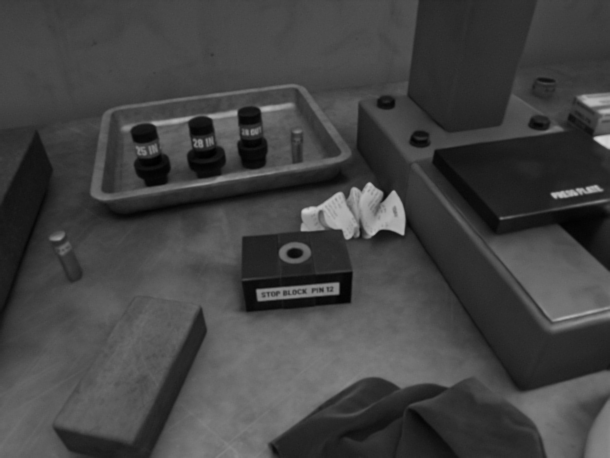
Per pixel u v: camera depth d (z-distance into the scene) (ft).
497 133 1.440
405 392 0.896
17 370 1.029
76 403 0.853
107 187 1.502
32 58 1.877
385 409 0.872
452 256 1.154
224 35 2.000
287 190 1.571
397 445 0.835
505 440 0.791
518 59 1.340
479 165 1.193
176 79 2.063
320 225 1.267
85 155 1.800
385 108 1.593
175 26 1.933
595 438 0.814
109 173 1.576
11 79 1.905
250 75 2.129
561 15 2.308
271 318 1.132
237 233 1.396
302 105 1.973
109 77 1.991
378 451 0.838
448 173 1.207
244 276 1.090
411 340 1.070
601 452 0.770
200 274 1.260
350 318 1.126
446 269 1.198
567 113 1.991
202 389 0.983
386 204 1.467
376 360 1.030
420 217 1.304
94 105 2.046
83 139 1.907
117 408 0.844
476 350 1.043
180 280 1.243
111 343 0.960
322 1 2.010
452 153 1.244
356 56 2.192
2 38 1.810
